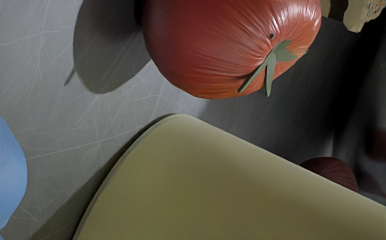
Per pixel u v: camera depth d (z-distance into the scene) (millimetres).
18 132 179
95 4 187
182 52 195
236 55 192
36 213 207
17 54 164
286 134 519
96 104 213
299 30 201
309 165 600
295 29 199
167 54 198
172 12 190
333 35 524
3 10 152
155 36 198
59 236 229
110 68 211
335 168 593
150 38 201
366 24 657
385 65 613
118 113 230
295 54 212
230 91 206
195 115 304
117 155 245
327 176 586
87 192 235
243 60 193
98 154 230
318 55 503
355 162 655
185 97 283
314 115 601
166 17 191
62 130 200
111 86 217
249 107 384
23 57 167
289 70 436
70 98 197
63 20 176
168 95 265
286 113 485
